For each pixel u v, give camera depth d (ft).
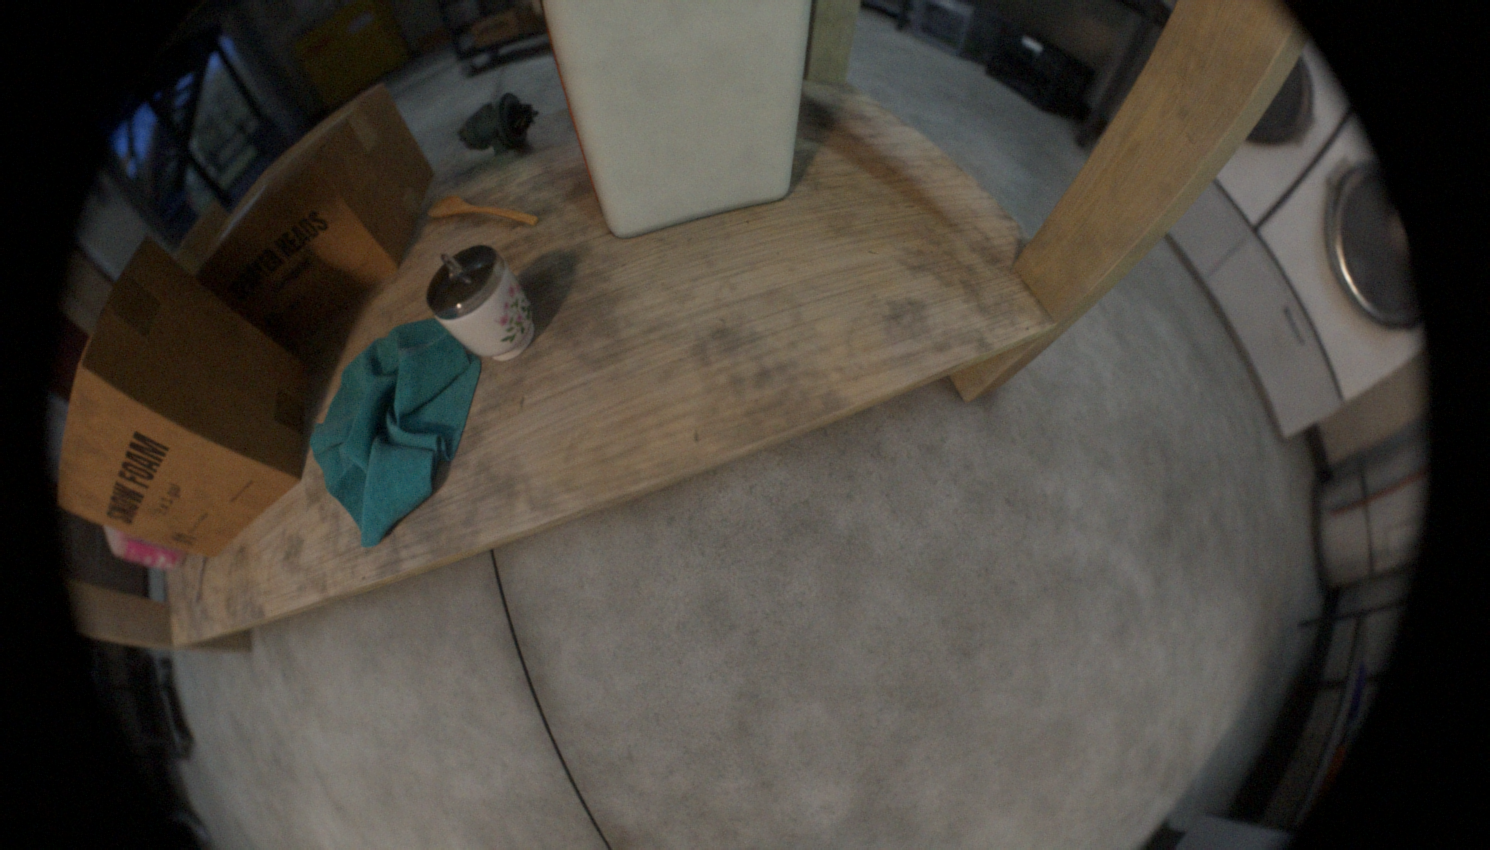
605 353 1.017
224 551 0.697
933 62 4.036
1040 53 3.043
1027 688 1.259
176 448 0.345
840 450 1.687
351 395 0.965
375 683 1.187
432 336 1.022
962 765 1.146
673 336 1.037
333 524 0.808
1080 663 1.272
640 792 1.135
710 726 1.263
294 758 0.828
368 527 0.733
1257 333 1.793
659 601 1.449
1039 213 2.480
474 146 1.355
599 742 1.215
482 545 0.826
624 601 1.445
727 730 1.257
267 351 0.773
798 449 1.687
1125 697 1.152
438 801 0.985
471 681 1.268
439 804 0.978
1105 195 0.705
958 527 1.556
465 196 1.351
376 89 0.845
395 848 0.769
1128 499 1.577
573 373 0.995
